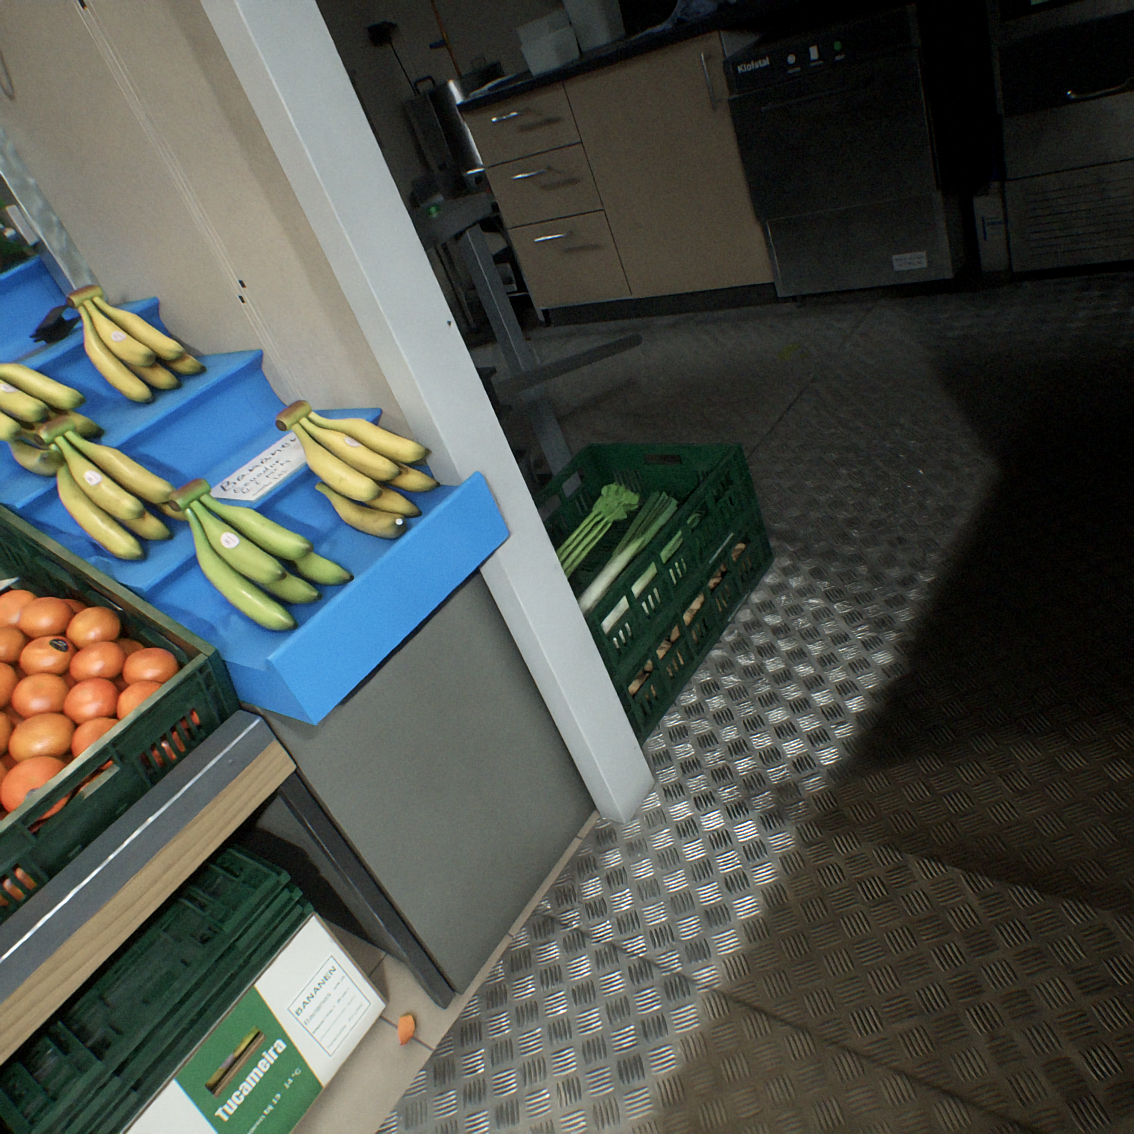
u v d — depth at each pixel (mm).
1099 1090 1027
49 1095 1074
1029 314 2569
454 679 1340
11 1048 911
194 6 1026
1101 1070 1042
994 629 1647
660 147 3107
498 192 3609
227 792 1065
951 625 1692
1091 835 1272
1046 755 1400
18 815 891
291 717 1048
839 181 2779
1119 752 1361
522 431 3144
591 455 2127
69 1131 1074
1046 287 2667
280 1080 1292
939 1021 1143
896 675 1639
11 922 933
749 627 1886
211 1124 1214
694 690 1789
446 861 1359
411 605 1109
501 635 1406
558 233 3569
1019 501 1916
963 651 1630
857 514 2077
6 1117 1086
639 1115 1176
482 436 1236
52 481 1172
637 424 2870
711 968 1306
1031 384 2269
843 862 1371
